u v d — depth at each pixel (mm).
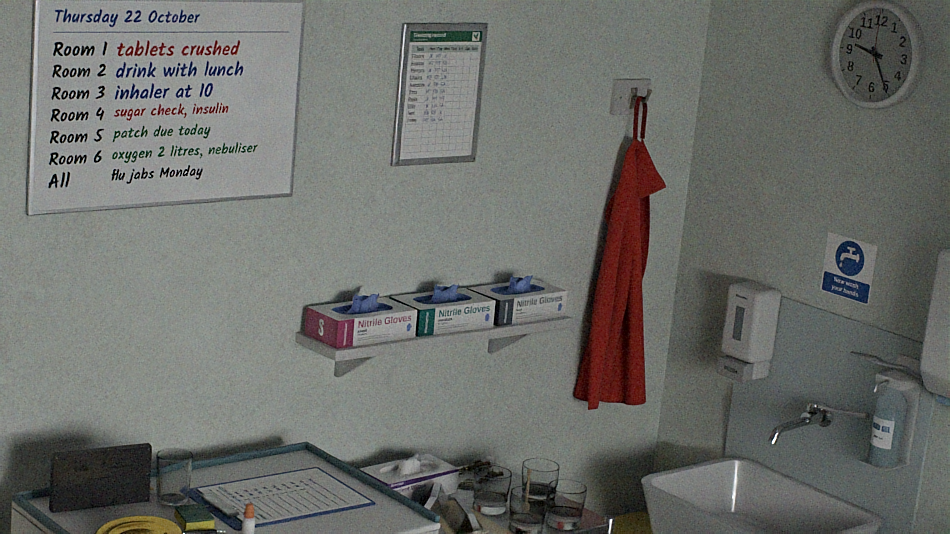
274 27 3699
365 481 3722
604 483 4722
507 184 4239
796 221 4371
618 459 4735
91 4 3420
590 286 4506
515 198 4267
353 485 3707
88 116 3474
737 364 4413
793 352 4398
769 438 4230
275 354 3922
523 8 4137
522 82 4191
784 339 4417
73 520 3397
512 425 4448
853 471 4281
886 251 4166
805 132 4326
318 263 3936
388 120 3964
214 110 3655
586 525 3971
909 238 4112
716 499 4486
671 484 4381
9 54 3350
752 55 4438
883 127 4144
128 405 3710
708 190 4592
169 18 3536
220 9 3606
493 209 4230
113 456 3458
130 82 3515
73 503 3440
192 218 3698
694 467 4438
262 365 3906
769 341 4414
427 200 4093
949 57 3987
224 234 3759
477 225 4210
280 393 3957
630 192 4404
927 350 3942
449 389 4281
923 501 4141
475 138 4126
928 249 4073
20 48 3362
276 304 3890
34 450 3592
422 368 4209
